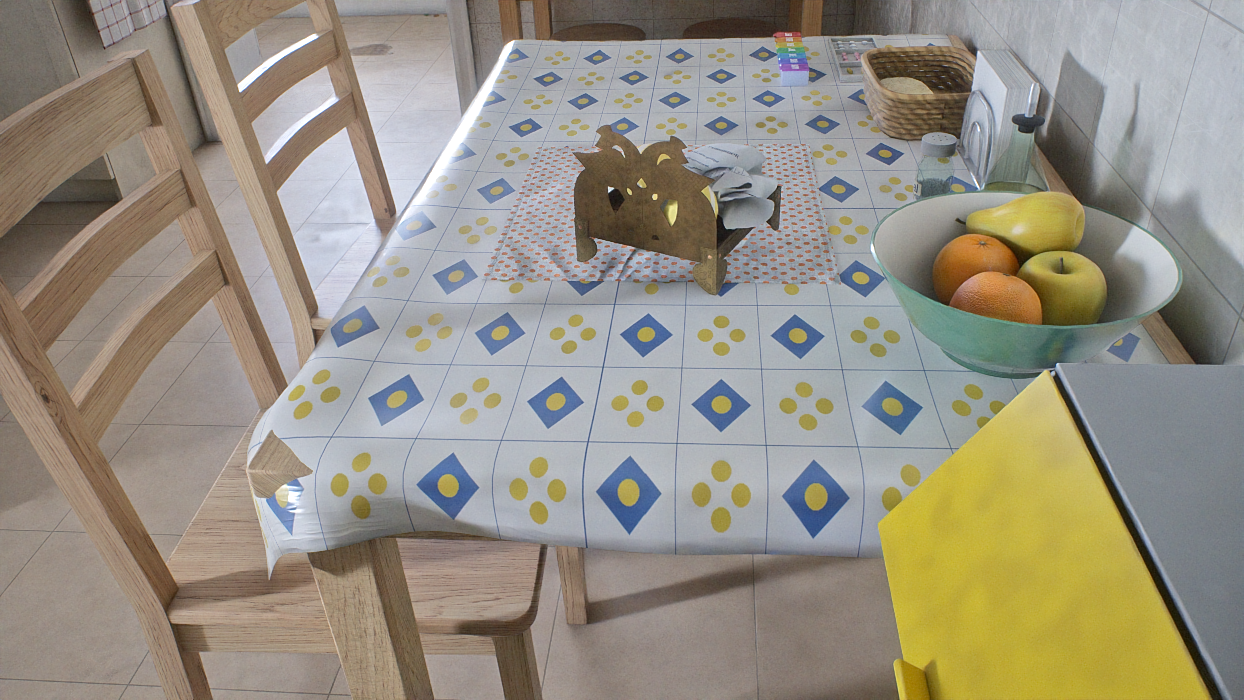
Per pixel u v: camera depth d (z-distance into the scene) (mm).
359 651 923
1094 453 627
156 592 1033
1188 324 899
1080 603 478
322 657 1553
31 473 1981
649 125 1390
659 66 1620
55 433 912
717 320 937
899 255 896
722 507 742
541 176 1250
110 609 1660
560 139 1359
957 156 1245
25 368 876
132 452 2024
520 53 1698
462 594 1049
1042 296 820
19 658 1579
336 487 764
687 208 903
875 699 1440
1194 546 463
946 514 609
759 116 1400
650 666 1508
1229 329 828
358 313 967
